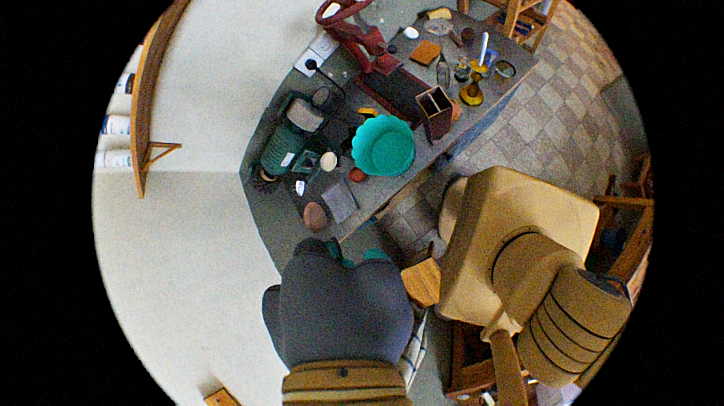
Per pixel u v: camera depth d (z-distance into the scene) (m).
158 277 0.137
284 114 0.552
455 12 0.341
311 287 0.061
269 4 0.159
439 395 0.427
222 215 0.425
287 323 0.052
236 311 0.284
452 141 0.450
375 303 0.070
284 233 0.619
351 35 0.265
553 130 0.713
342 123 0.613
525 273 0.138
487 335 0.234
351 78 0.582
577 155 0.613
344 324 0.054
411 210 1.315
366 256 0.179
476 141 1.047
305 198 0.727
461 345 0.772
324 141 0.638
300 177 0.735
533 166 0.851
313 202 0.676
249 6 0.130
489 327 0.237
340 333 0.051
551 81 0.610
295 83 0.465
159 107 0.135
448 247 0.495
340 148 0.624
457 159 1.127
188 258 0.248
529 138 0.839
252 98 0.394
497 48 0.316
